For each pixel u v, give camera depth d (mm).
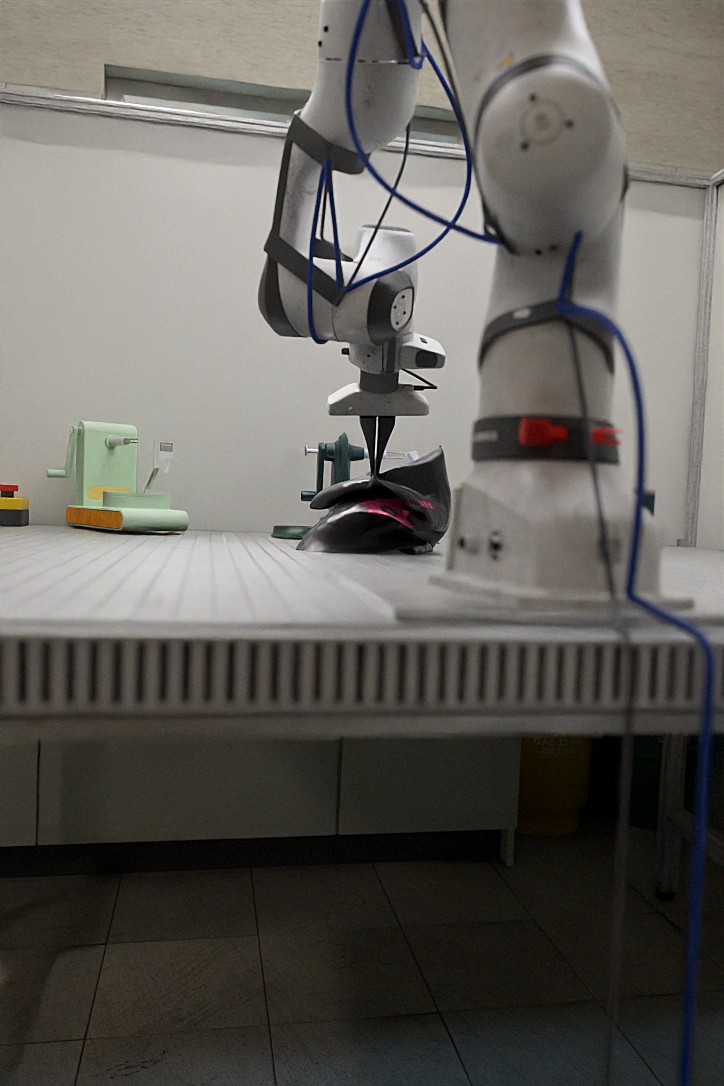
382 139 925
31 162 1674
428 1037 1440
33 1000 1498
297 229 1006
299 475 1810
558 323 660
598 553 593
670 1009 1549
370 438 1213
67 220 1693
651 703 531
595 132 585
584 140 584
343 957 1677
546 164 590
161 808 1947
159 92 2481
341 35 863
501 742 2093
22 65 2334
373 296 991
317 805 2015
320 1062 1364
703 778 507
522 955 1715
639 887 2048
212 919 1809
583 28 666
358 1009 1510
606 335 669
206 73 2426
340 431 1821
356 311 999
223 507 1785
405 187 1814
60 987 1541
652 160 2695
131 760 1927
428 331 1843
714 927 1865
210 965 1632
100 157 1697
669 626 572
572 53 633
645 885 2060
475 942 1758
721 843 1770
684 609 594
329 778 2017
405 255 1057
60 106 1662
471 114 669
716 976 1666
